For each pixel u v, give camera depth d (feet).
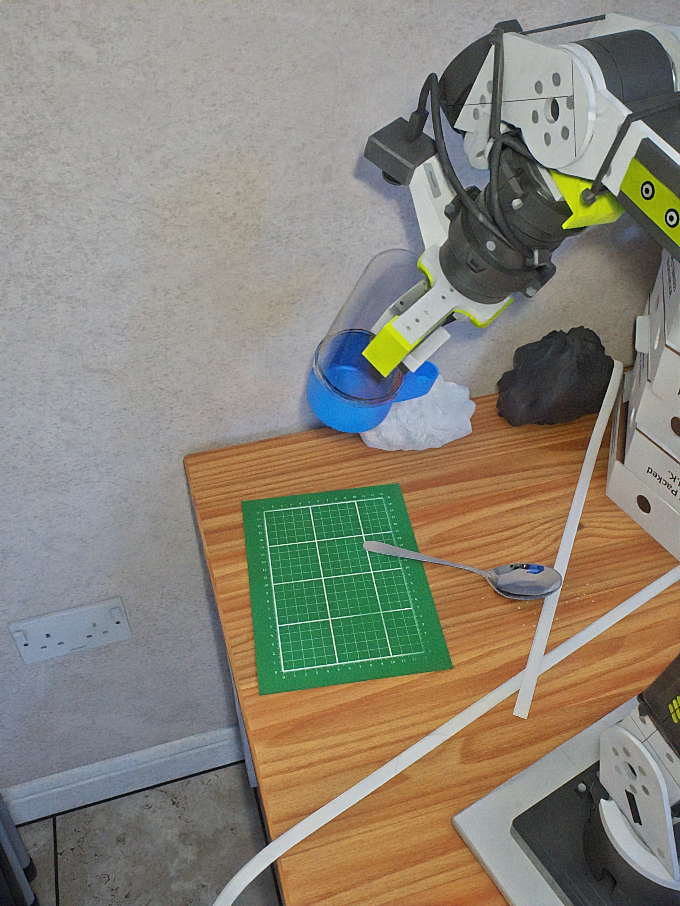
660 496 2.793
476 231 1.659
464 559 2.821
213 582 2.763
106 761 4.556
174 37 2.319
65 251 2.626
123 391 3.028
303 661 2.526
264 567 2.793
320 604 2.680
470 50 1.581
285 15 2.363
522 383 3.189
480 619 2.643
